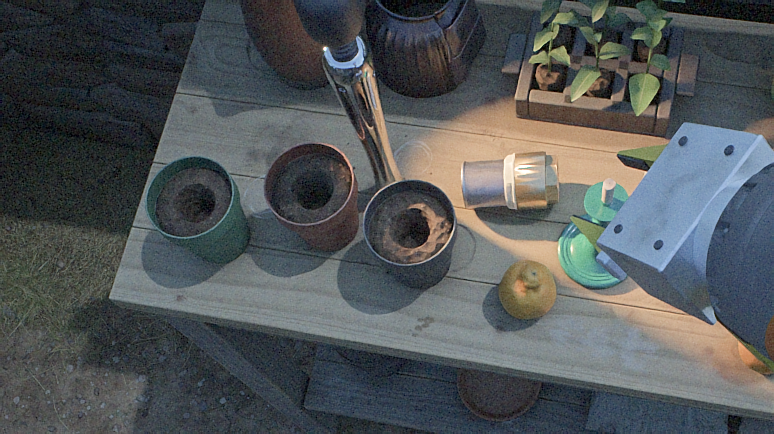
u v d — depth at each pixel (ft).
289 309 3.175
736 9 3.988
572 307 3.085
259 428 6.050
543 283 2.897
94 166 6.733
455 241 3.192
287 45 3.105
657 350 3.017
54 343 6.349
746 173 1.343
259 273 3.224
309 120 3.381
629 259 1.437
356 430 5.991
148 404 6.162
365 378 5.082
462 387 4.962
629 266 1.498
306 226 2.899
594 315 3.070
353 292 3.172
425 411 4.998
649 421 4.685
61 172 6.742
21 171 6.771
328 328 3.142
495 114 3.319
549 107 3.190
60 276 6.501
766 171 1.228
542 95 3.173
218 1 3.568
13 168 6.784
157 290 3.240
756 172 1.351
